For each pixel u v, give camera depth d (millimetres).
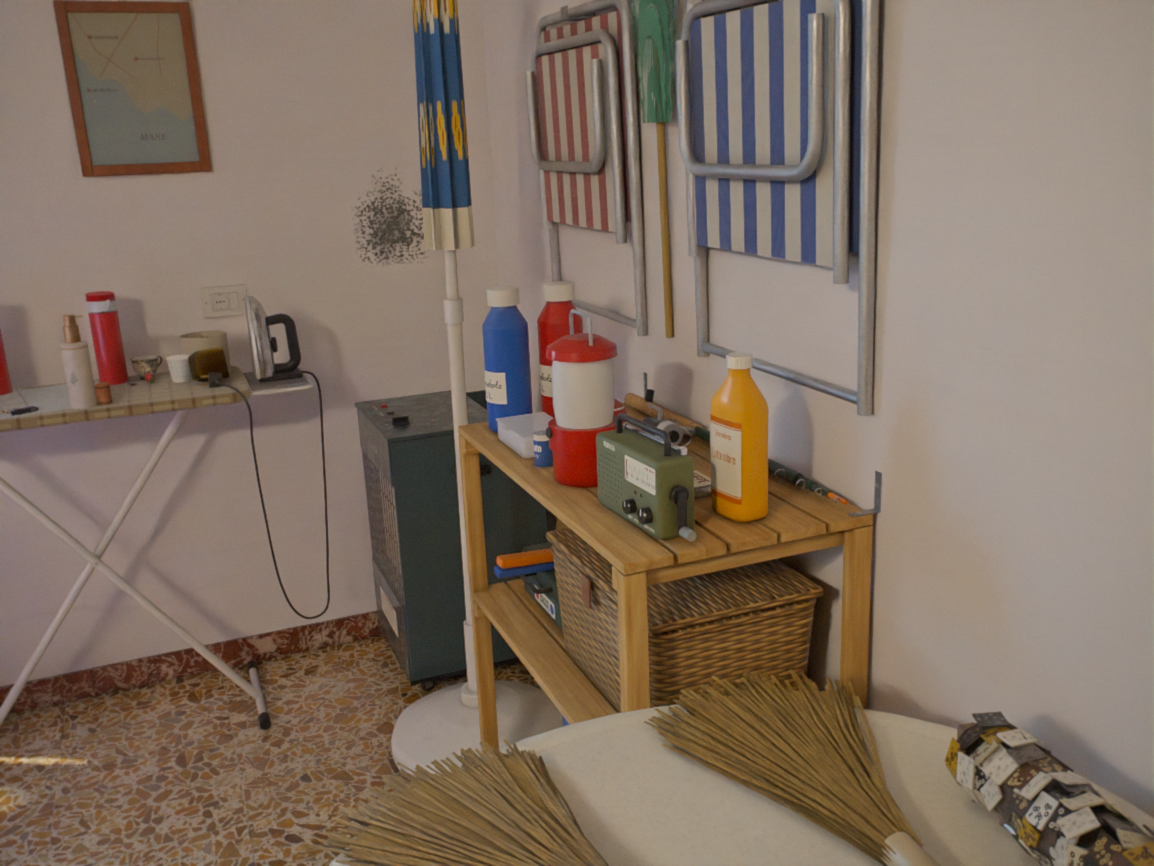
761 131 1604
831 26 1408
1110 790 1219
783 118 1545
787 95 1526
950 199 1323
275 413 2926
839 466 1623
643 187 2115
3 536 2740
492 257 3053
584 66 2168
